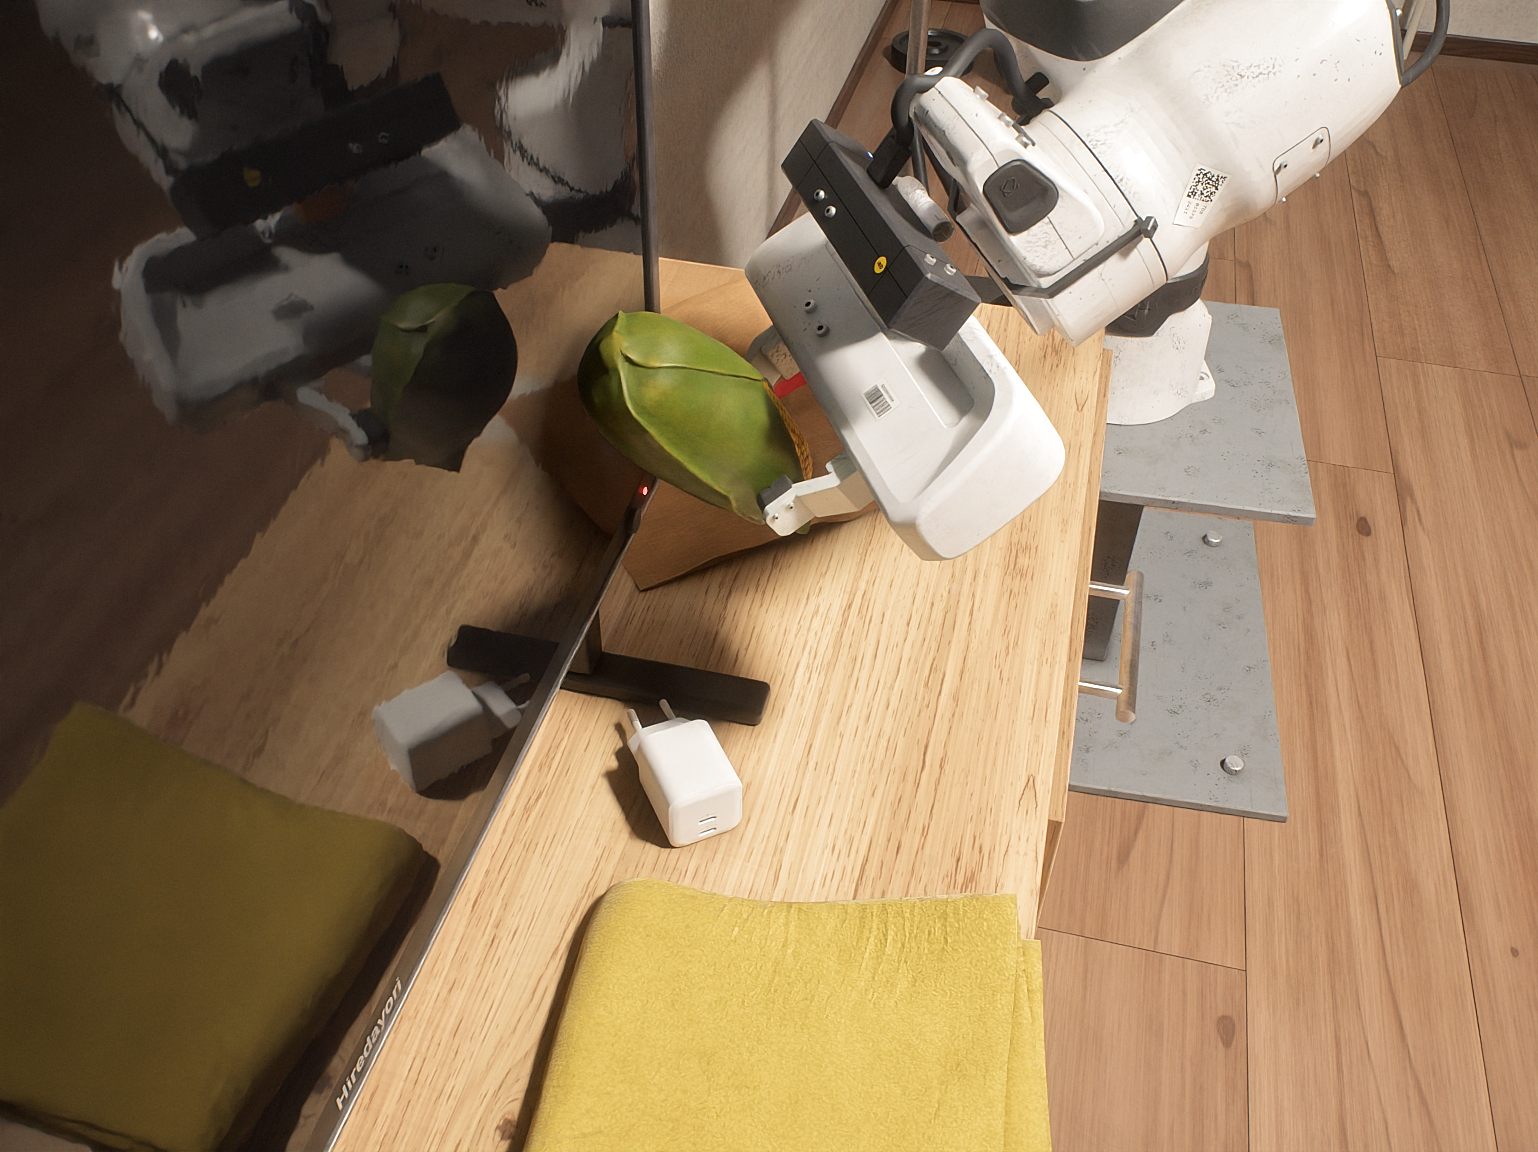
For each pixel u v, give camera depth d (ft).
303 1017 1.476
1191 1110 3.675
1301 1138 3.625
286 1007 1.432
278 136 1.143
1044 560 2.707
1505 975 4.001
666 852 2.171
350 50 1.230
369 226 1.319
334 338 1.291
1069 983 3.949
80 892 1.058
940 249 1.784
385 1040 1.708
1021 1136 1.782
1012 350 3.261
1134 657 2.967
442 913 1.842
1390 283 6.925
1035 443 1.780
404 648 1.566
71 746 1.017
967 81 8.661
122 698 1.067
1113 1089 3.714
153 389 1.039
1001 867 2.164
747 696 2.367
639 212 2.147
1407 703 4.791
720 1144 1.756
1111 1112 3.666
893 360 1.915
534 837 2.186
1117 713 2.864
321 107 1.200
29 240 0.887
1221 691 4.757
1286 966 4.007
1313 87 1.753
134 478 1.035
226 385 1.131
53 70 0.882
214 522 1.149
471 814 1.876
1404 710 4.767
